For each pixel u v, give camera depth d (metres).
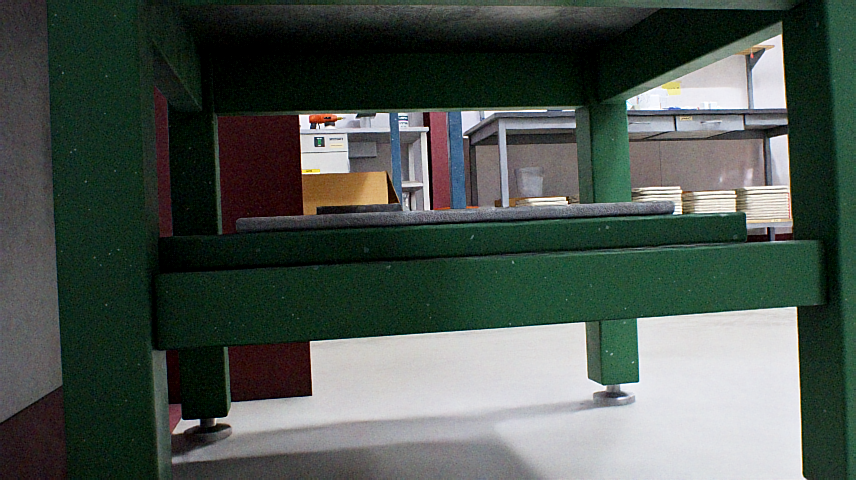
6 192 0.496
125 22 0.385
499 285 0.427
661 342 1.261
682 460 0.621
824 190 0.463
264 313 0.405
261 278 0.405
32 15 0.561
